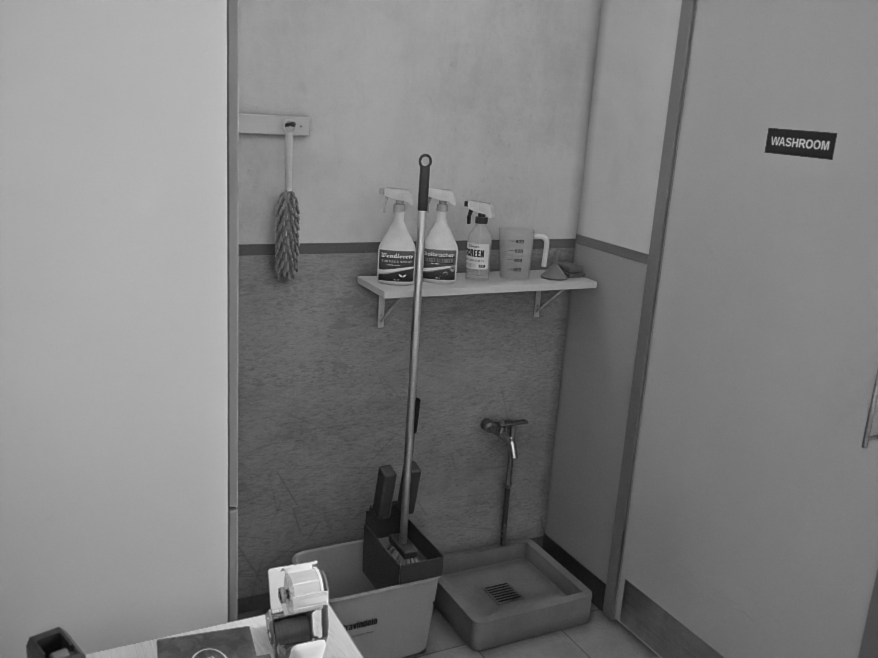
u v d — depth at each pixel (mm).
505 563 3029
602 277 2732
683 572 2489
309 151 2354
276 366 2476
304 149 2346
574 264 2739
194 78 1236
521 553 3060
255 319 2409
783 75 2066
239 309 2380
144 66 1202
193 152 1262
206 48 1233
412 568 2430
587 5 2632
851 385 1956
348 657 1359
